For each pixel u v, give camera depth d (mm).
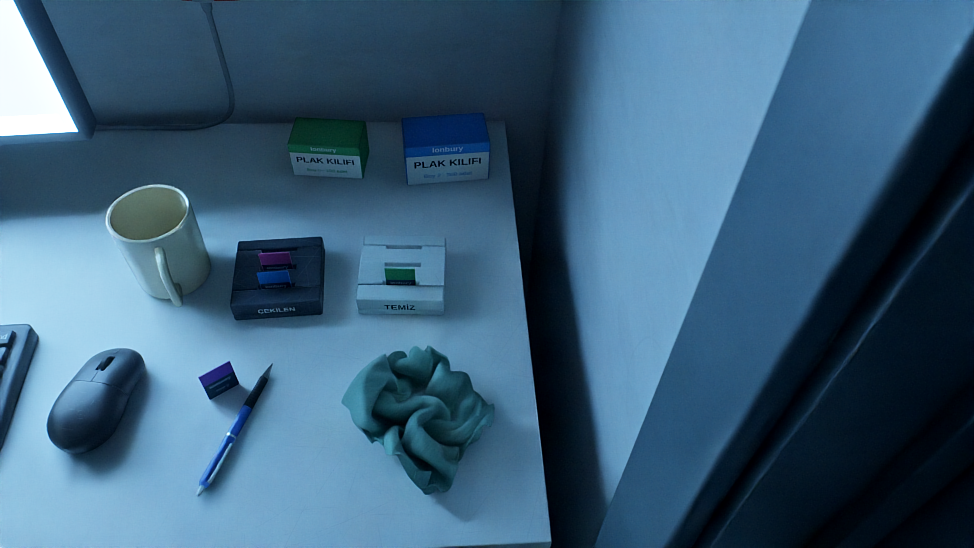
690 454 409
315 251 813
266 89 963
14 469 674
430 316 796
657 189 521
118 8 865
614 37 634
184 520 651
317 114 998
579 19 785
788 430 332
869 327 267
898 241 247
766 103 346
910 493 355
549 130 1013
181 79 943
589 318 771
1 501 655
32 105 753
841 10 247
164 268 721
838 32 249
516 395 740
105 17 873
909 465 341
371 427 673
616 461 666
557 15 907
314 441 701
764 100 348
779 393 318
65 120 772
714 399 371
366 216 884
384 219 882
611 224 663
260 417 715
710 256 372
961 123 207
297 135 894
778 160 295
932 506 366
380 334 780
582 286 805
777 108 295
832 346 293
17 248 834
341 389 737
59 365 743
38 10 695
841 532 401
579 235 815
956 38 193
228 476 677
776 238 298
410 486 677
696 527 435
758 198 314
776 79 335
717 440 368
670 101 487
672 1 478
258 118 997
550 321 1048
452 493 674
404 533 650
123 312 785
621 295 632
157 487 668
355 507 663
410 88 975
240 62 930
